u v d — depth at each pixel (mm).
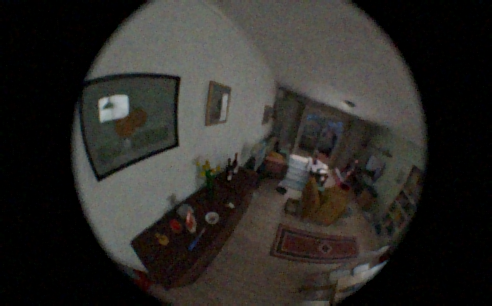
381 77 289
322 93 2008
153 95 339
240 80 1029
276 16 343
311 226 1360
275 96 2903
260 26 510
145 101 310
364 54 253
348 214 1223
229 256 848
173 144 566
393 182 760
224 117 1009
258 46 891
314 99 2985
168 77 366
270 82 2034
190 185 829
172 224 467
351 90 1052
